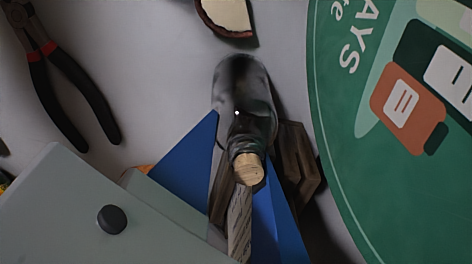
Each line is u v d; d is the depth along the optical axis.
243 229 0.210
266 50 0.216
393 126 0.129
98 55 0.212
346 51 0.157
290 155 0.218
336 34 0.164
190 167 0.108
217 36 0.208
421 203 0.114
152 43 0.209
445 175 0.103
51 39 0.200
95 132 0.256
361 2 0.142
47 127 0.250
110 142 0.252
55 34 0.198
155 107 0.243
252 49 0.215
